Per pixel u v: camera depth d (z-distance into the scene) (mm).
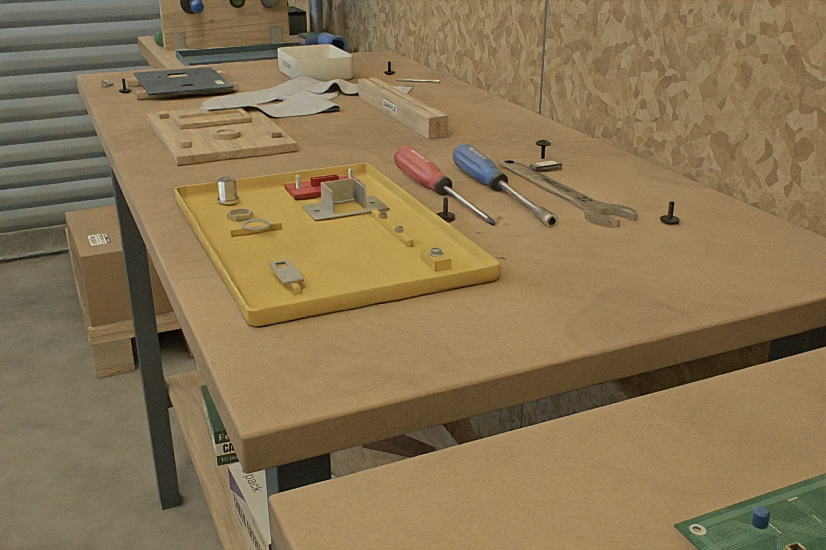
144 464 1994
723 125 954
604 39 1122
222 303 712
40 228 3056
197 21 1860
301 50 1564
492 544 455
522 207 919
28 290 2831
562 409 1378
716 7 935
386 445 1544
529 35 1285
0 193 2967
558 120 1251
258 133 1138
